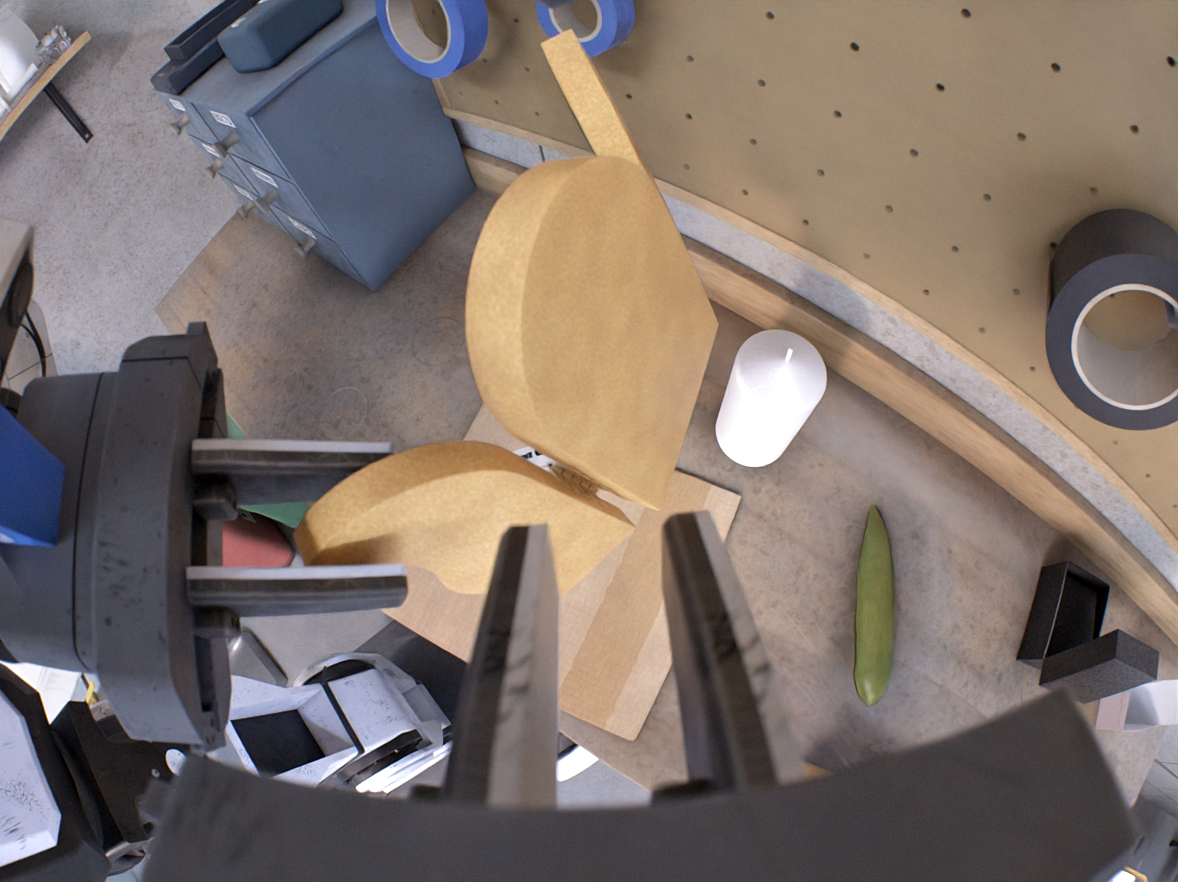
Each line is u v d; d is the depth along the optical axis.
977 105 0.186
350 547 0.134
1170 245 0.120
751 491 0.460
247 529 1.187
